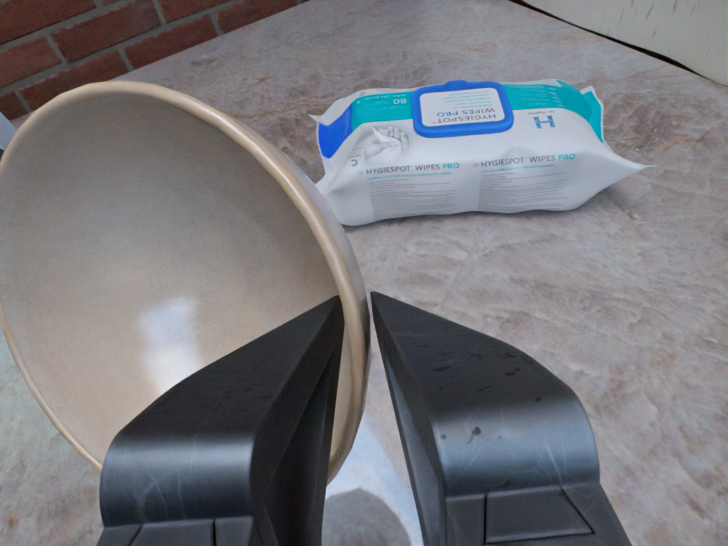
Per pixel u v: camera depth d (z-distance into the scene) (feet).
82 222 0.527
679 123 1.618
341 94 1.963
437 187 1.323
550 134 1.273
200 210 0.557
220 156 0.477
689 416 1.011
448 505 0.187
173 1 3.382
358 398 0.361
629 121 1.653
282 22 2.465
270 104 1.975
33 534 1.005
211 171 0.507
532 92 1.406
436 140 1.307
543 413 0.192
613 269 1.270
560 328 1.178
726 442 0.970
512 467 0.187
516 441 0.188
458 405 0.201
